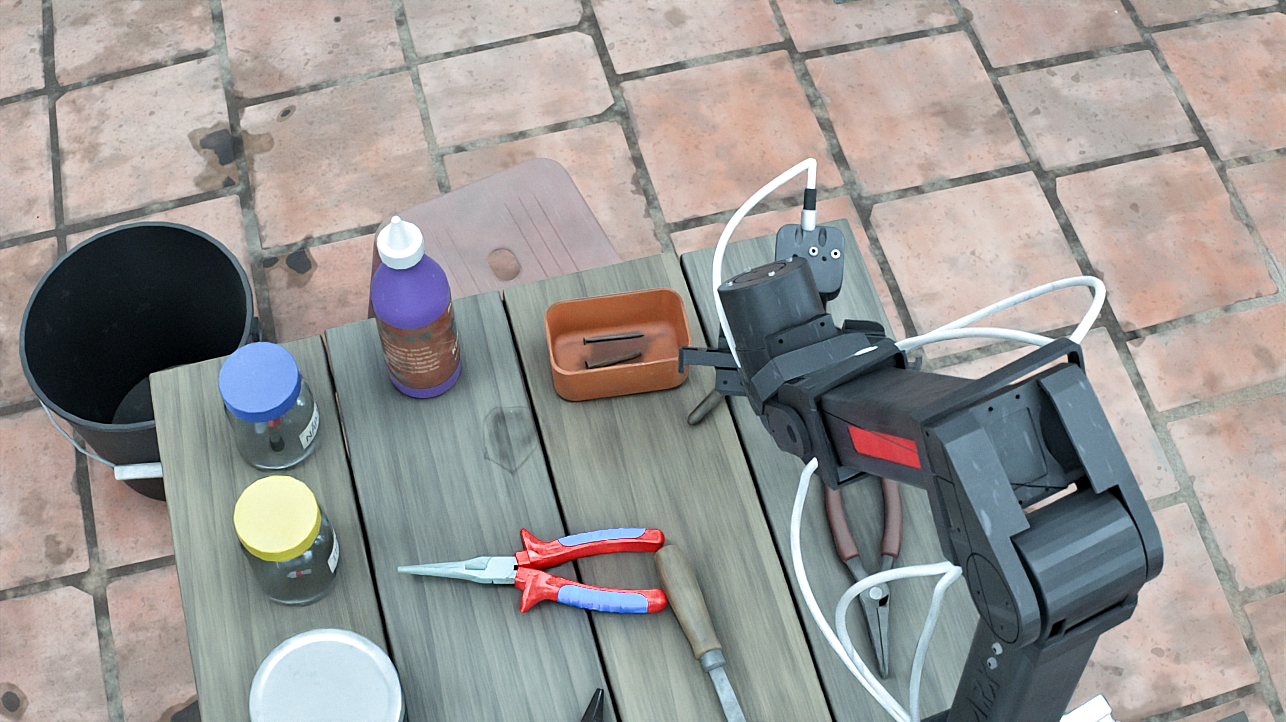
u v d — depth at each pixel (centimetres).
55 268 199.4
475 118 244.3
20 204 237.8
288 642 119.6
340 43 252.1
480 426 134.2
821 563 128.0
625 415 134.6
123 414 219.4
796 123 243.4
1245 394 220.3
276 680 118.3
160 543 210.3
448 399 135.4
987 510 80.1
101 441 194.4
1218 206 236.0
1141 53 250.7
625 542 127.0
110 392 217.4
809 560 128.2
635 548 128.0
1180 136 242.5
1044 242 232.7
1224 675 199.8
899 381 96.2
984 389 82.8
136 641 203.5
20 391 221.7
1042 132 242.7
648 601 124.6
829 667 123.7
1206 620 203.6
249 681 123.3
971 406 82.6
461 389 135.9
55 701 199.3
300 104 246.2
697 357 121.7
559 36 252.2
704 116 244.2
